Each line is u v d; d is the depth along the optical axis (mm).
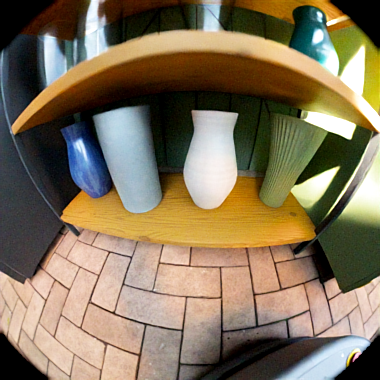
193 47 75
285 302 229
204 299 279
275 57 67
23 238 188
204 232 319
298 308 199
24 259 168
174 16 162
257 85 185
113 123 202
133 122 223
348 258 154
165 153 542
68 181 443
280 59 67
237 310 243
